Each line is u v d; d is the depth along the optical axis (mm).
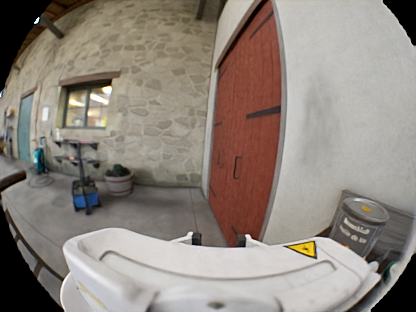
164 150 2360
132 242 68
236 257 68
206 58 2330
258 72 796
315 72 341
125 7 1483
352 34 145
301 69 403
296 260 54
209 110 2287
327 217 282
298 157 443
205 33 2226
